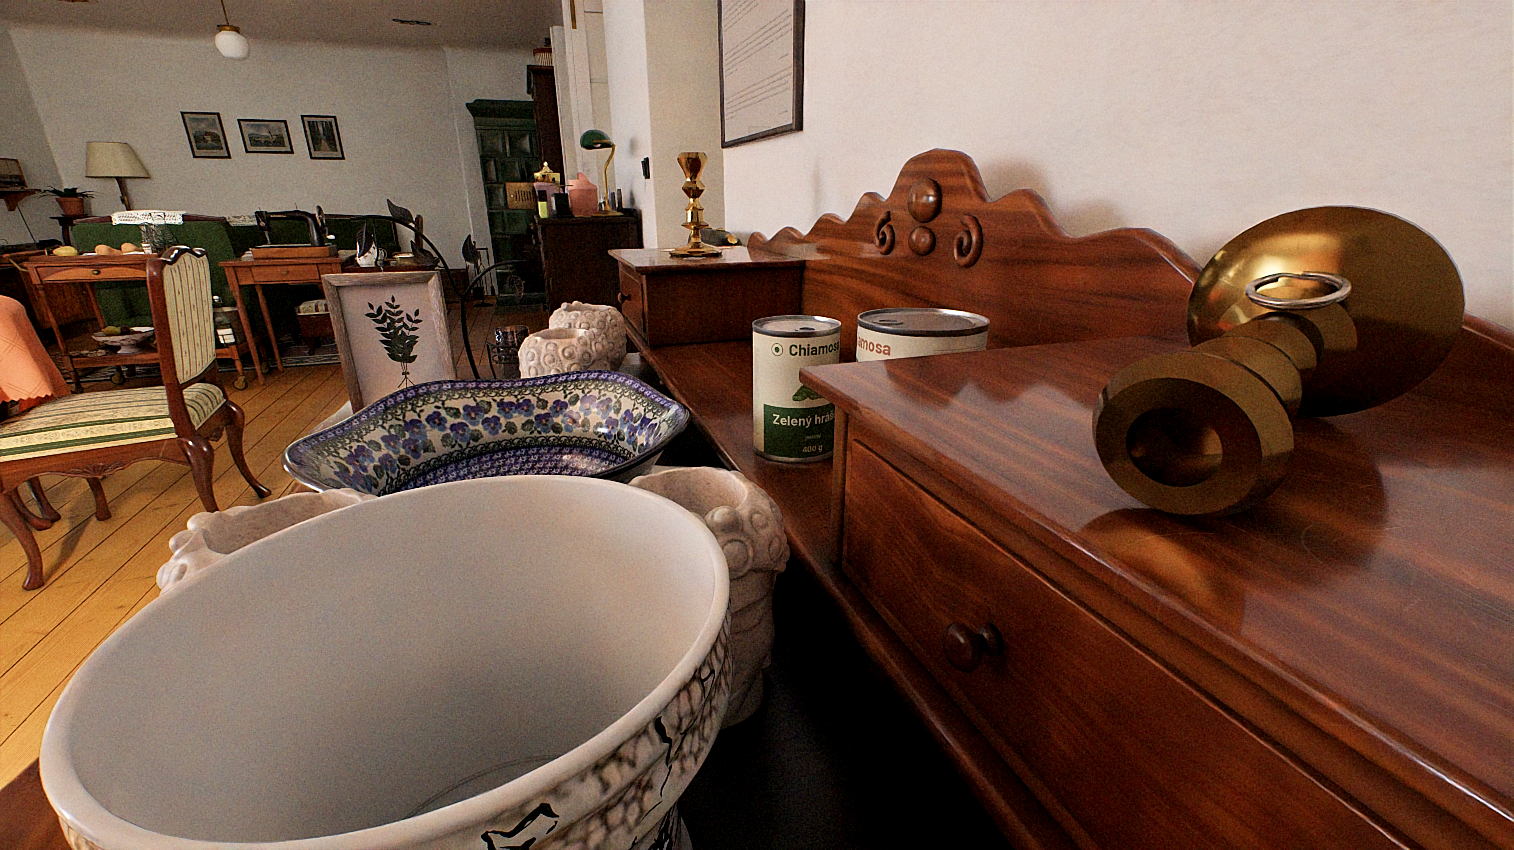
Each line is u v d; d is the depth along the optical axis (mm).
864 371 350
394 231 6685
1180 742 169
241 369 3710
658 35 2354
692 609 232
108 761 155
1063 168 601
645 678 254
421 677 259
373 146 6521
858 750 344
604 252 2830
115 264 3661
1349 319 222
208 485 1971
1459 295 228
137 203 6076
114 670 166
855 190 984
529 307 6515
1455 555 169
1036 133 627
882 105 884
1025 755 230
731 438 588
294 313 4829
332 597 239
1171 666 172
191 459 1920
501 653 273
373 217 712
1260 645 136
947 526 260
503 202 6333
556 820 132
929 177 652
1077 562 178
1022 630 224
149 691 178
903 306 727
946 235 637
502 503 268
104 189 5970
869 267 790
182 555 292
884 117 883
